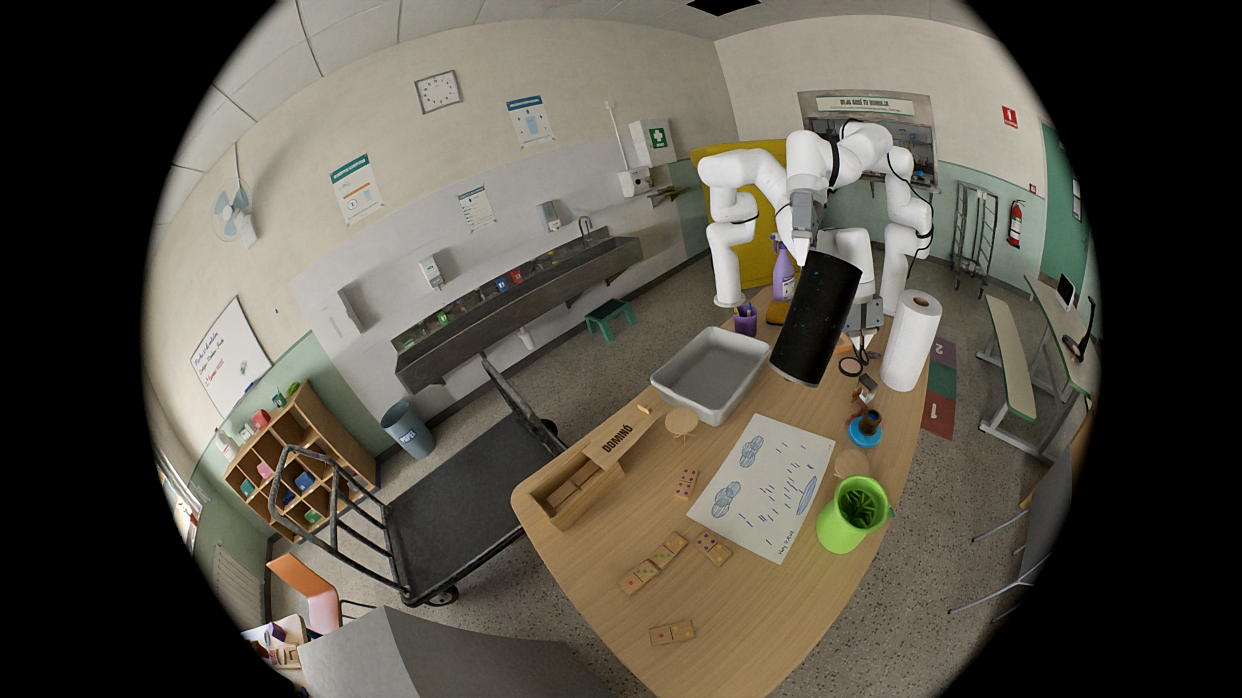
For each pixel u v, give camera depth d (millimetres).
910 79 1062
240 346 798
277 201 818
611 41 1826
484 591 919
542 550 486
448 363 1605
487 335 1721
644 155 2379
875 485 301
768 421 612
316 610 357
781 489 470
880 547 640
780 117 2630
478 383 2204
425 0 612
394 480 1596
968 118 739
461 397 2138
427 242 1666
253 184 606
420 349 1746
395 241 1519
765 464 528
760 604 305
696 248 3322
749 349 775
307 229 1061
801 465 494
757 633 263
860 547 307
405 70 1055
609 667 596
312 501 1136
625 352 2231
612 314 2385
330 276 1272
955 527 464
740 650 246
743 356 802
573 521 530
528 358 2419
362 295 1465
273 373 1055
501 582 960
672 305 2641
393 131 1226
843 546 299
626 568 428
